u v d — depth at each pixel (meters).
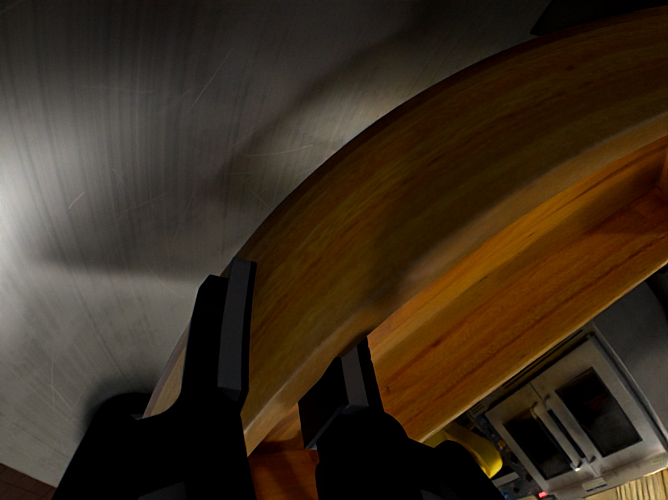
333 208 0.070
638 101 0.057
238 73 0.069
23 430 0.060
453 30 0.116
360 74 0.117
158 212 0.094
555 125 0.060
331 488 0.076
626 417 1.471
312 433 0.077
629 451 1.535
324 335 0.066
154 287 0.126
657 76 0.056
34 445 0.072
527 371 1.745
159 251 0.112
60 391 0.086
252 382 0.070
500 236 0.153
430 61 0.134
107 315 0.101
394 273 0.064
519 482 2.429
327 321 0.067
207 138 0.087
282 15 0.057
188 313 0.171
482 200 0.062
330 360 0.073
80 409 0.111
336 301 0.066
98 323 0.097
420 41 0.115
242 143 0.106
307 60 0.088
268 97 0.093
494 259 0.169
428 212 0.064
